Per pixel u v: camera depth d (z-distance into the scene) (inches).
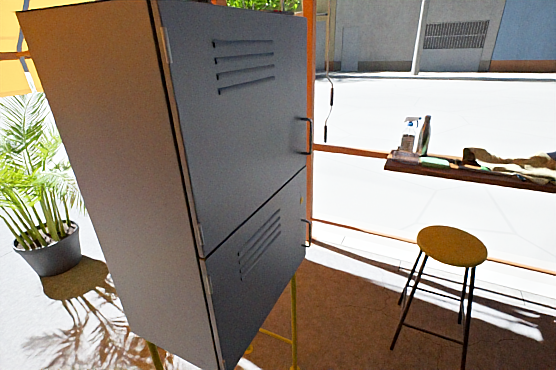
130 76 20.38
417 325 73.72
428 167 67.42
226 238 28.19
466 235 60.41
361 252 99.68
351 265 94.09
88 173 27.73
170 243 26.41
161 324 33.79
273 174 34.58
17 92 72.61
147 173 23.85
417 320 75.03
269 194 34.50
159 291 30.86
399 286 85.49
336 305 80.08
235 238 29.28
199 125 22.01
